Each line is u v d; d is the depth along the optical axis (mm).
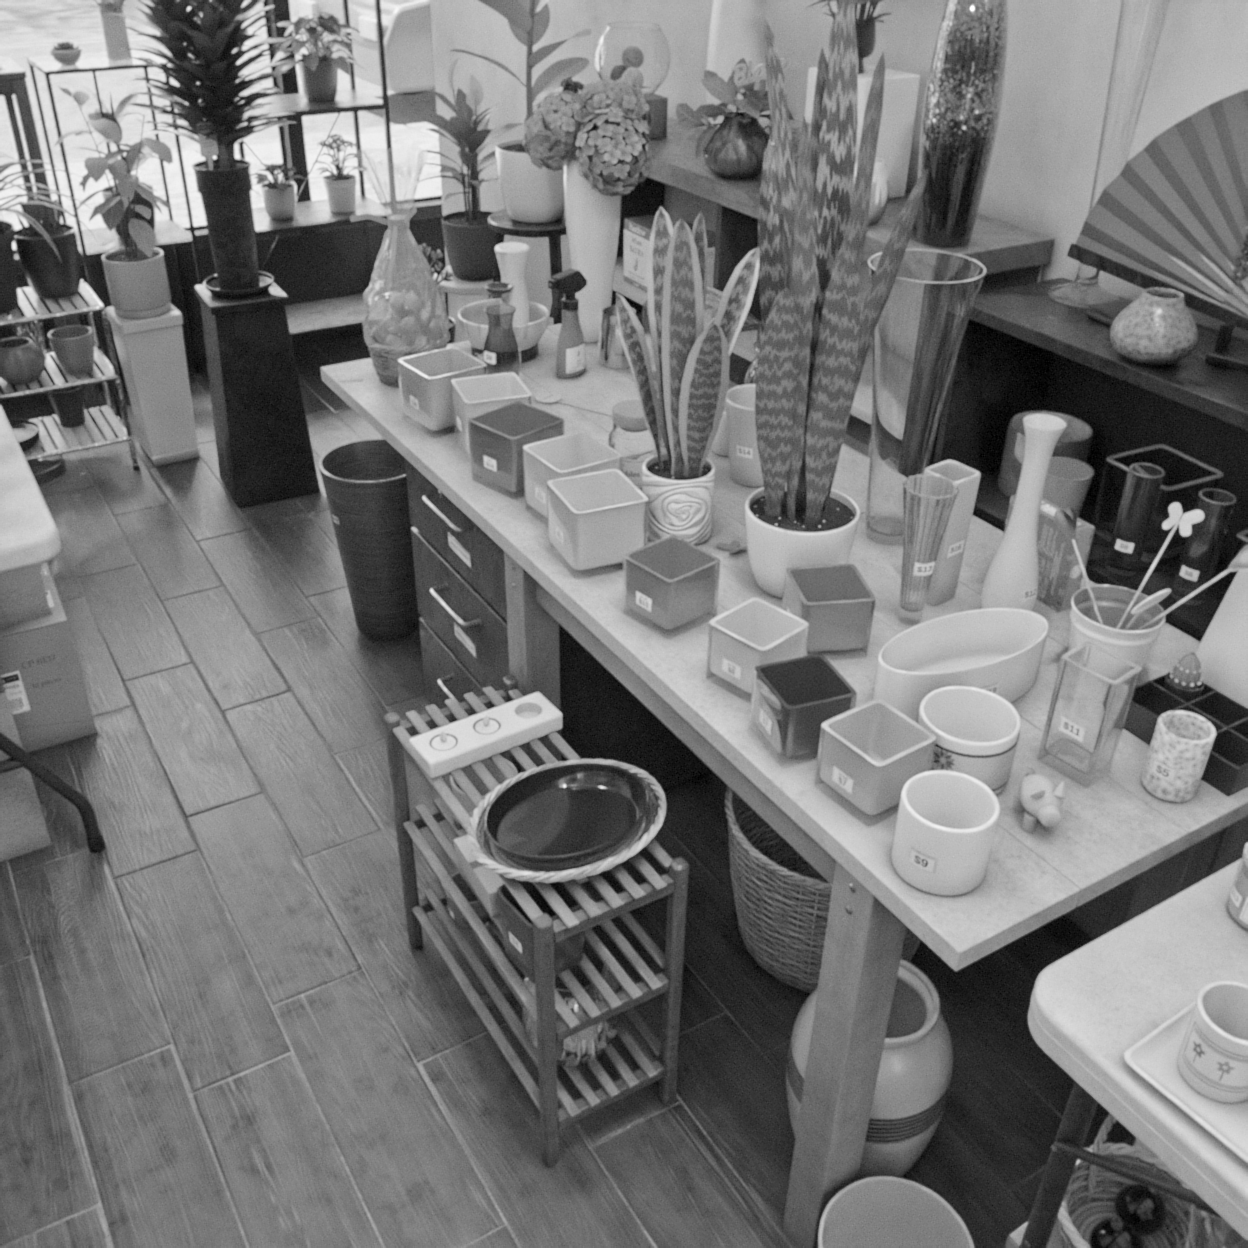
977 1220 1791
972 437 2168
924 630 1605
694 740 1651
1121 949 1250
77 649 3019
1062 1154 1288
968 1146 1896
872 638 1717
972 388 2107
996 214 2230
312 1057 2018
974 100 1909
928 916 1272
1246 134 1653
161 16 3035
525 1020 1872
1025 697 1602
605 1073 1875
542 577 1870
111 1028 2060
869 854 1349
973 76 1892
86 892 2325
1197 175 1715
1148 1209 1523
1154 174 1751
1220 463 1952
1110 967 1229
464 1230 1769
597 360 2619
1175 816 1408
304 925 2264
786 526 1747
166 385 3791
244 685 2901
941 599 1791
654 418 1882
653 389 1868
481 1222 1780
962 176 1975
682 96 2943
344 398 2480
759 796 1543
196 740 2722
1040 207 2142
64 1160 1851
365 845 2446
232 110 3158
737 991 2148
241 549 3453
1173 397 1709
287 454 3657
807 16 2506
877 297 1616
